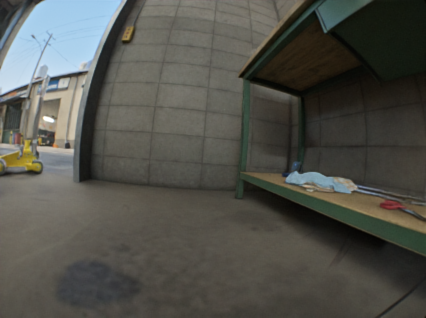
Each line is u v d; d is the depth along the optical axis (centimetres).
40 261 15.2
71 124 654.3
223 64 114.5
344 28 20.5
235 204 84.3
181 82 110.1
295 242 41.3
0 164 41.3
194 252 37.1
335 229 45.6
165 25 104.3
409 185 24.5
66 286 13.8
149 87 106.4
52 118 834.3
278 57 66.6
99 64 86.8
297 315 14.1
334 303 13.3
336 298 14.3
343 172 69.8
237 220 61.6
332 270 23.4
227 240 44.8
